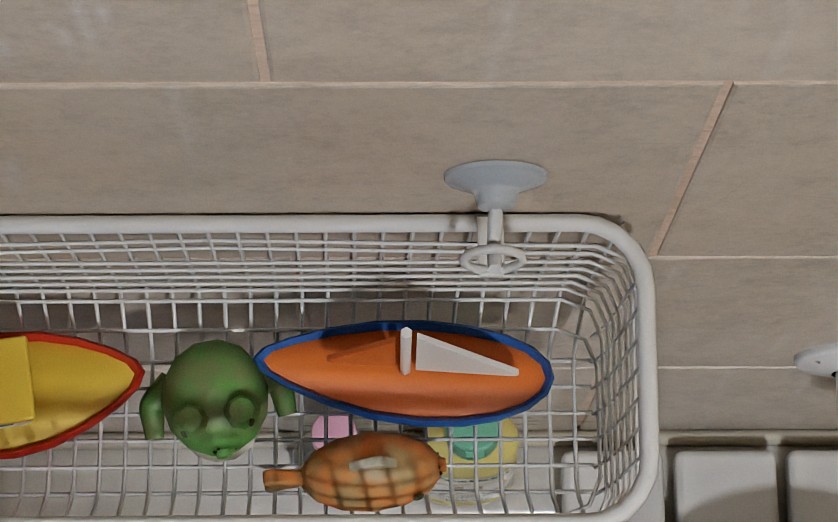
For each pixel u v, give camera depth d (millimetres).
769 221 1020
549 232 1036
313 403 1427
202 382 1090
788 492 1491
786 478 1498
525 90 843
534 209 999
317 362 1098
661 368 1332
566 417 1479
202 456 1106
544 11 763
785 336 1249
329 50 799
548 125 883
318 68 818
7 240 1026
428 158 924
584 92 845
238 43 792
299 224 997
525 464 1123
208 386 1088
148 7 758
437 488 1454
